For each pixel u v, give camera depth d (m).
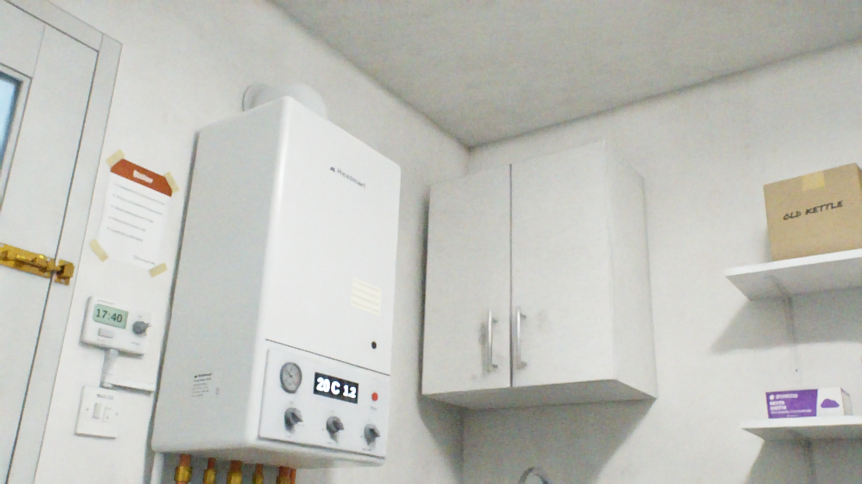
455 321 2.259
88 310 1.482
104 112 1.600
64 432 1.419
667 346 2.195
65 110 1.529
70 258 1.484
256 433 1.401
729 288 2.147
